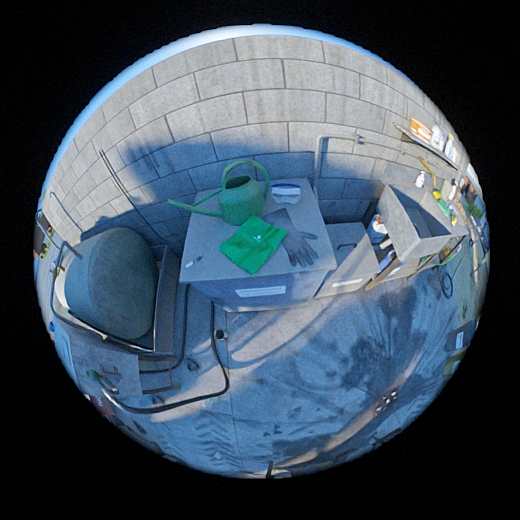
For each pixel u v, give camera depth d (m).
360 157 0.839
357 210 1.283
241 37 0.185
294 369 1.137
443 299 1.083
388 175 0.889
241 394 1.051
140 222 1.217
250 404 0.994
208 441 0.706
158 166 0.819
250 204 0.752
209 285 0.822
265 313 1.408
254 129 0.718
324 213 1.314
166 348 1.130
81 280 0.586
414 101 0.280
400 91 0.282
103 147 0.528
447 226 0.669
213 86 0.467
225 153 0.833
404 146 0.665
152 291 1.199
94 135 0.401
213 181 0.996
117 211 1.046
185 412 0.917
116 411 0.618
